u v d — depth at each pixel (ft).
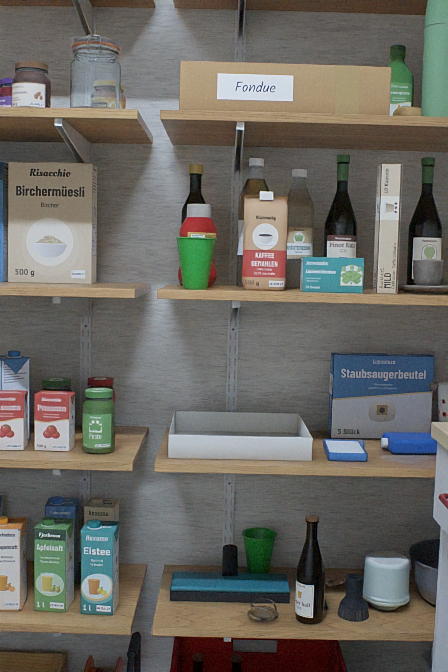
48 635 6.609
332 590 6.050
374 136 5.526
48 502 6.089
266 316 6.354
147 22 6.143
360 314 6.350
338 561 6.541
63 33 6.152
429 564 6.186
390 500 6.492
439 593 5.077
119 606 5.683
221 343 6.375
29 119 5.152
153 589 6.568
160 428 6.441
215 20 6.140
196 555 6.540
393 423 6.130
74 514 6.014
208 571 6.371
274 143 5.987
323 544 6.528
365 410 6.112
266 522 6.512
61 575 5.531
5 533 5.495
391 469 5.263
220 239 6.298
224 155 6.237
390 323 6.356
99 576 5.506
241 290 5.317
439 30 5.172
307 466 5.264
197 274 5.229
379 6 5.907
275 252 5.345
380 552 5.869
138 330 6.368
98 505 6.050
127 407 6.426
